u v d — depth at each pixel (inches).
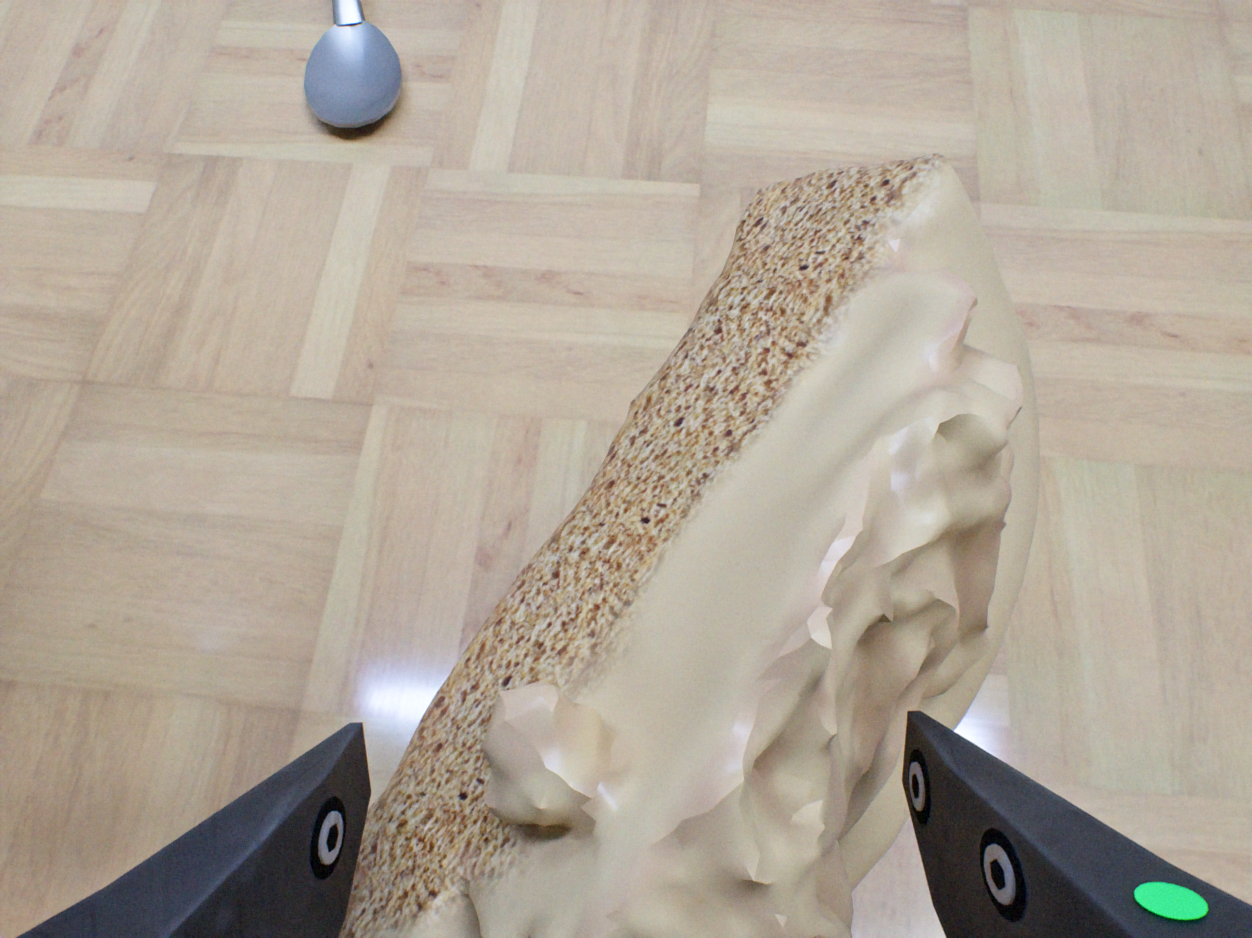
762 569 4.10
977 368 4.61
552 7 12.71
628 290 10.84
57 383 10.53
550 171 11.57
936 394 4.20
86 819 8.65
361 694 9.06
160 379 10.52
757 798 3.76
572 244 11.12
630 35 12.47
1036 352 10.39
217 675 9.16
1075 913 3.28
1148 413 10.06
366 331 10.71
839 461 4.30
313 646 9.26
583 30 12.52
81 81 12.39
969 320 4.53
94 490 9.99
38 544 9.76
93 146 11.92
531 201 11.39
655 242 11.11
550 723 3.83
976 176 11.39
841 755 4.18
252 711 9.02
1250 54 12.10
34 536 9.79
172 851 3.60
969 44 12.27
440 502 9.84
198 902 3.27
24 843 8.58
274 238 11.27
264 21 12.74
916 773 4.55
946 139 11.63
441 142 11.80
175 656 9.25
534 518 9.75
